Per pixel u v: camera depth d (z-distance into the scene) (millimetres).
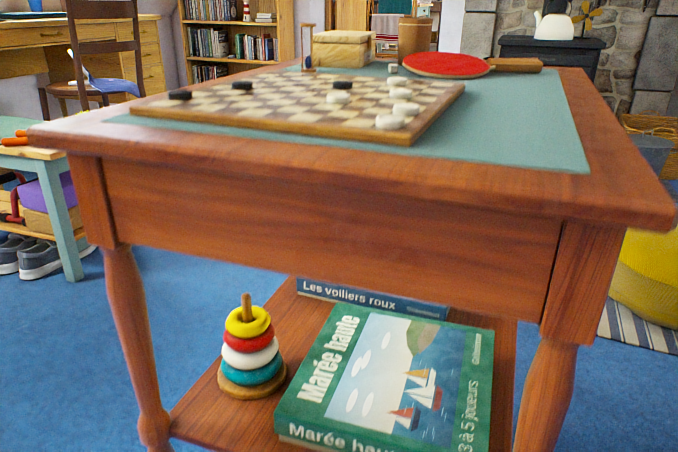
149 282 1633
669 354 1328
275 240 509
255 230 513
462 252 444
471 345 846
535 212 377
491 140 494
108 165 545
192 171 509
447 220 436
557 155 449
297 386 753
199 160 463
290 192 479
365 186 416
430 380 768
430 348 837
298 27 3896
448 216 434
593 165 427
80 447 1038
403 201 443
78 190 570
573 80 865
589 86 808
